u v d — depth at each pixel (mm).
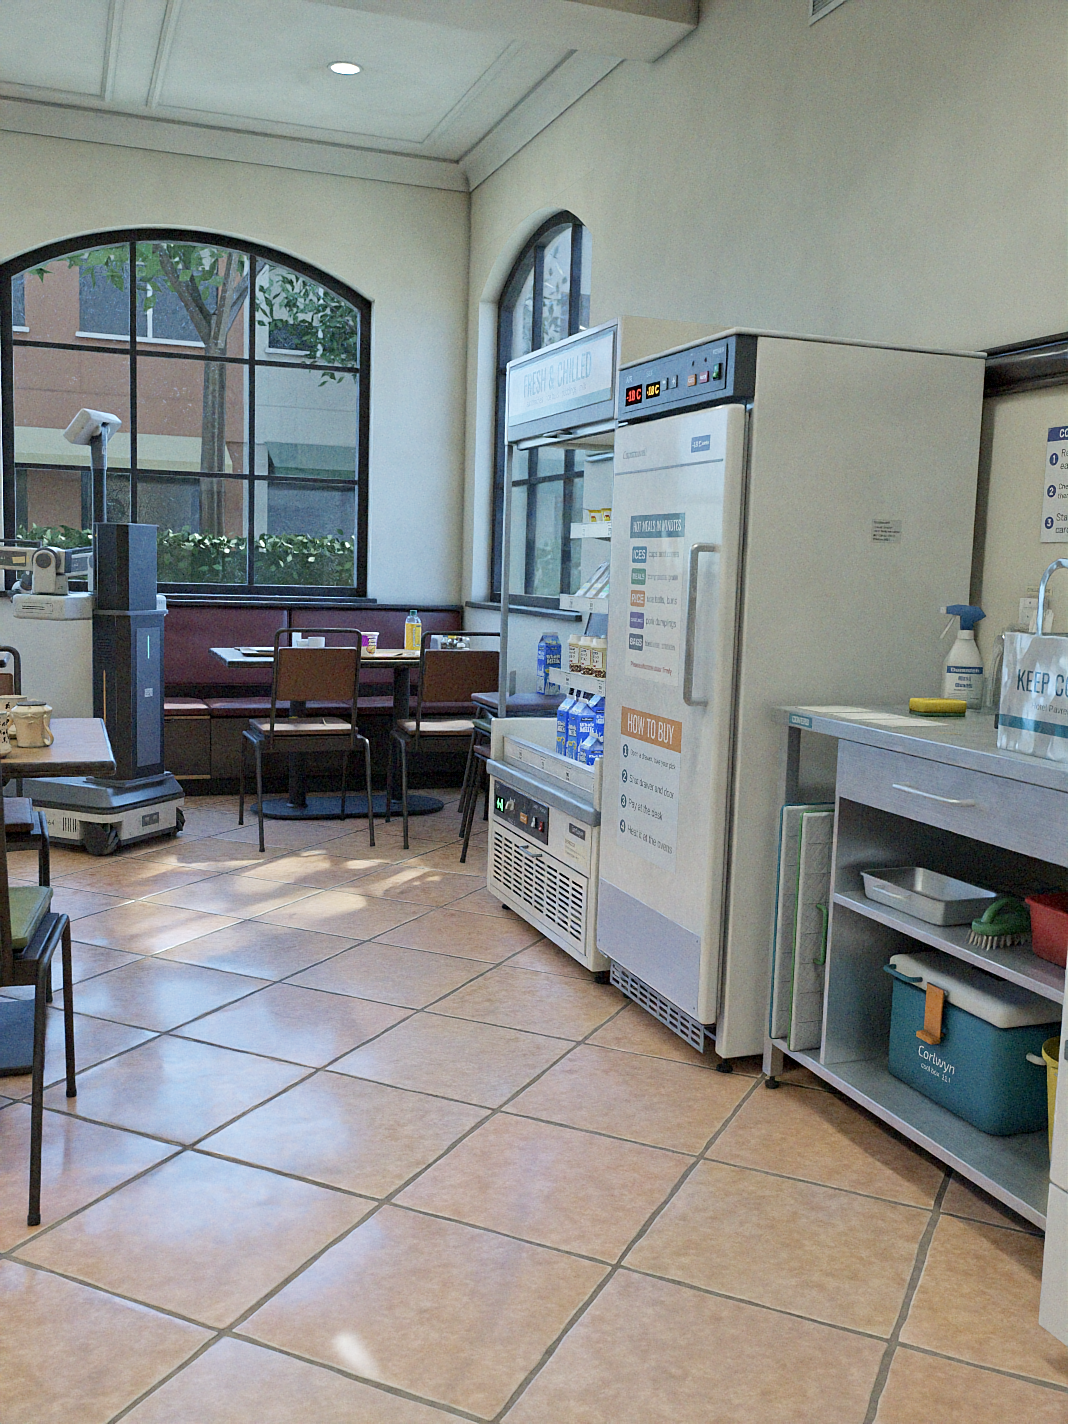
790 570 2842
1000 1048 2354
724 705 2827
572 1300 2033
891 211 3375
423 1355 1880
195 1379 1810
